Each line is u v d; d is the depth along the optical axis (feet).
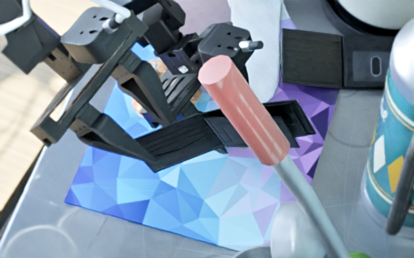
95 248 4.184
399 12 4.577
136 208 4.270
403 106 3.659
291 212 3.039
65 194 4.313
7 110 4.937
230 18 4.813
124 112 4.519
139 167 4.374
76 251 4.176
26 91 4.996
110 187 4.321
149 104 3.662
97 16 3.271
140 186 4.325
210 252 4.180
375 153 4.019
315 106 4.546
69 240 4.201
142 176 4.351
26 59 3.446
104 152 4.411
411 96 3.584
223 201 4.292
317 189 4.339
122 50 3.568
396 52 3.626
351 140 4.468
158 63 4.545
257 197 4.304
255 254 3.469
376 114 4.540
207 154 4.411
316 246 3.026
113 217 4.259
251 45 3.863
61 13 5.251
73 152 4.422
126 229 4.231
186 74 4.153
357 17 4.684
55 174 4.364
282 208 3.062
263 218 4.252
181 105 4.130
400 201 3.723
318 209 2.922
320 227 2.966
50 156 4.410
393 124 3.777
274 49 4.703
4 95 4.982
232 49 3.909
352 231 4.236
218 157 4.404
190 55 4.070
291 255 3.007
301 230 3.013
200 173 4.362
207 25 4.790
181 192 4.313
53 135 3.422
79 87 4.599
